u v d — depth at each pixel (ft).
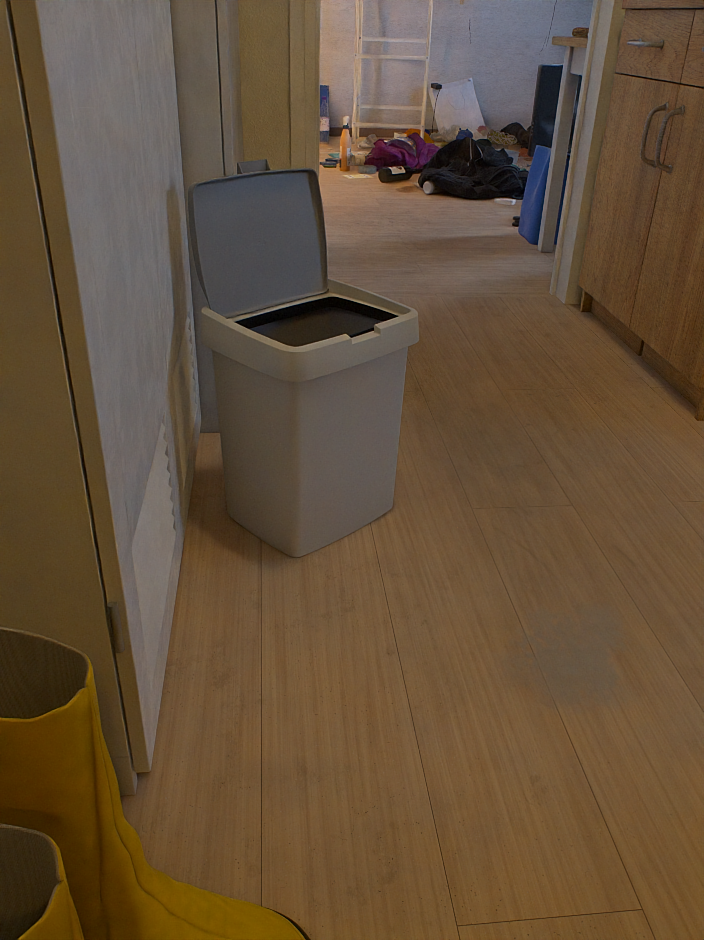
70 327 2.084
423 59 17.277
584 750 3.236
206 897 2.438
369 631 3.822
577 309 8.220
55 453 2.252
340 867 2.759
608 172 7.267
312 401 3.878
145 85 3.278
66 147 1.940
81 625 2.565
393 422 4.424
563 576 4.248
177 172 4.393
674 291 6.145
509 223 11.617
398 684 3.524
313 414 3.920
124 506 2.568
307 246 4.444
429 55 18.108
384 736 3.267
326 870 2.748
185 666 3.582
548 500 4.919
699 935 2.590
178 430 4.148
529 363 6.882
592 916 2.635
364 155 16.469
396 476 5.120
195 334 5.204
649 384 6.558
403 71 18.889
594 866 2.791
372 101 19.143
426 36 18.572
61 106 1.902
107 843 2.120
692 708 3.453
